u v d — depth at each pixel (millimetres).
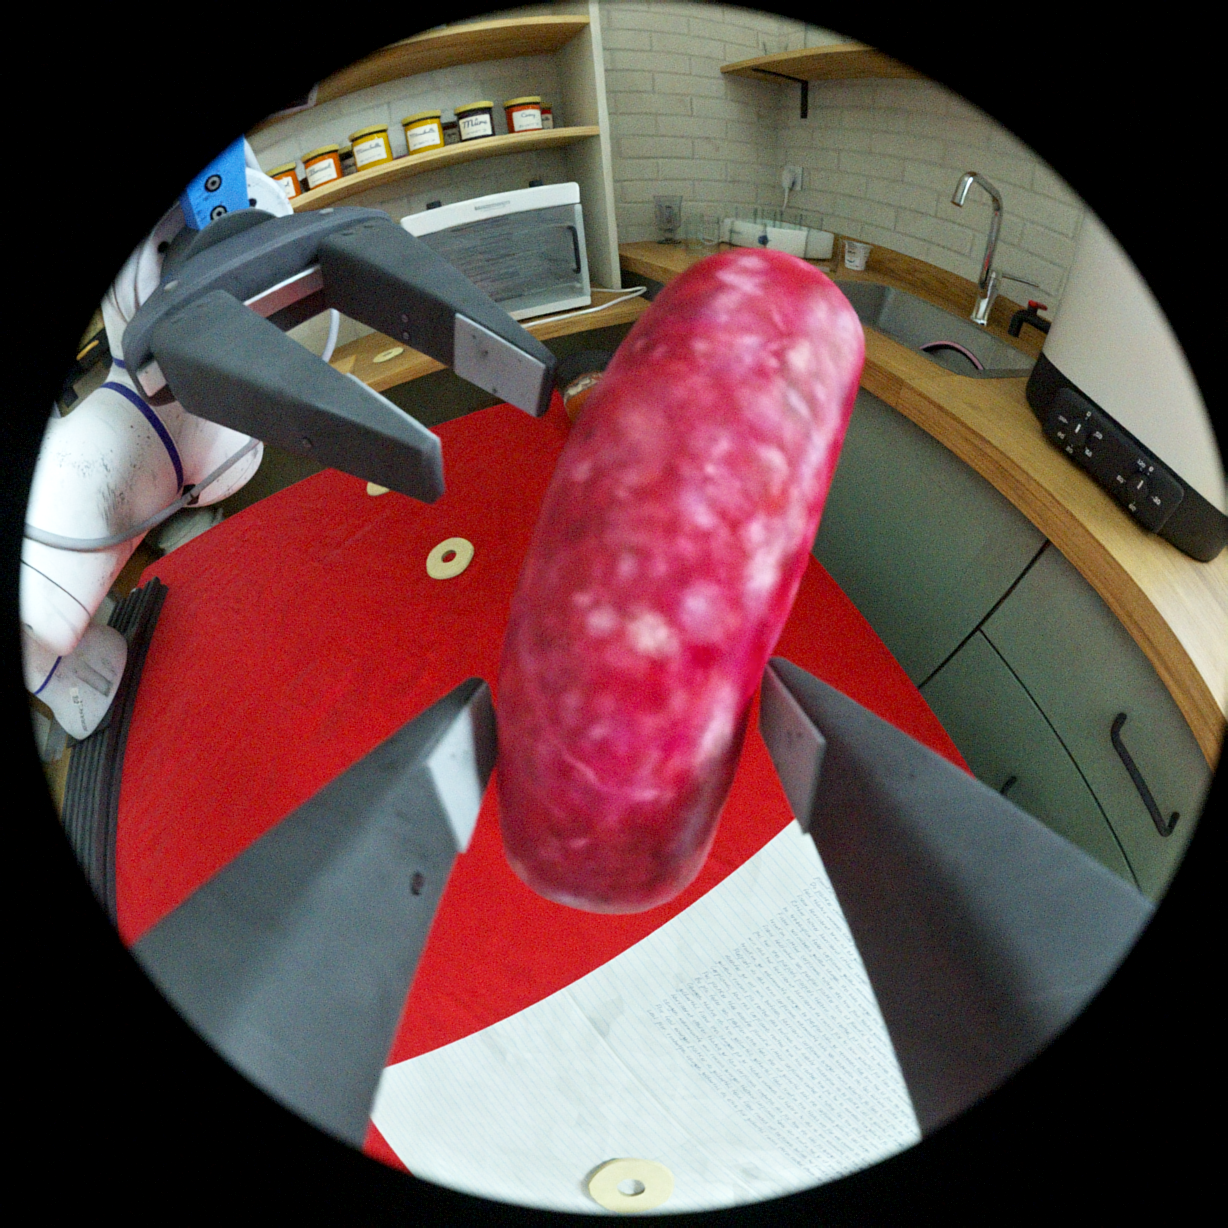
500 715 82
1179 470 183
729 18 443
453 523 556
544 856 74
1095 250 174
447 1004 236
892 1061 180
